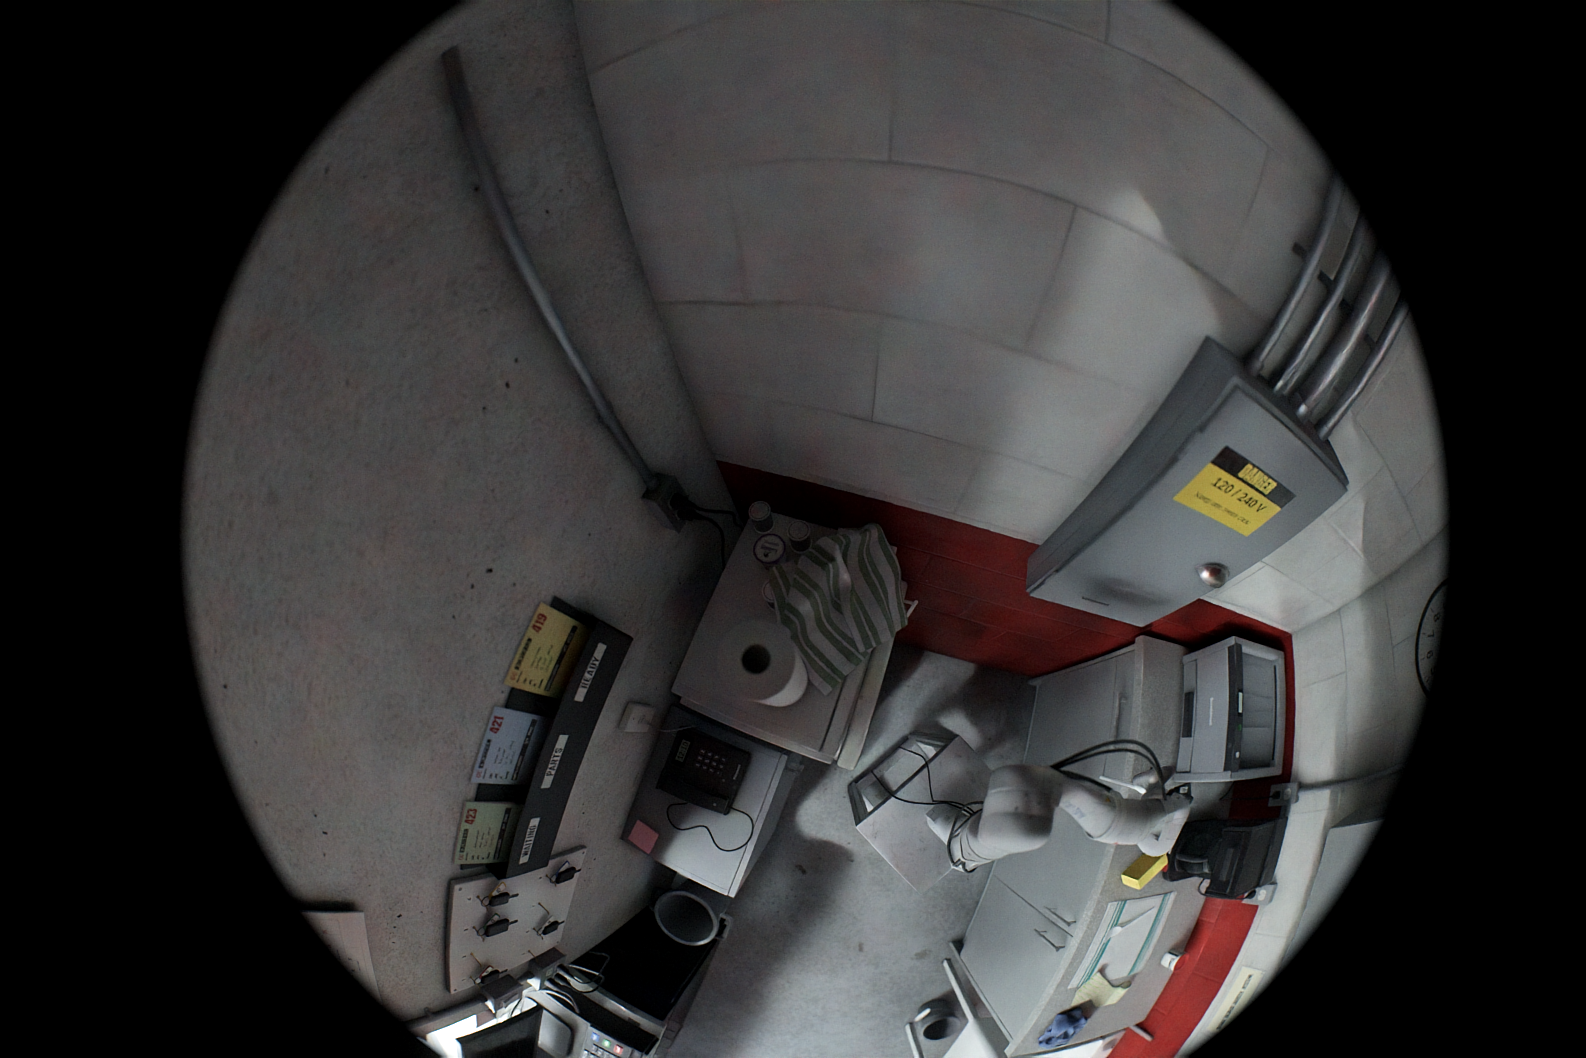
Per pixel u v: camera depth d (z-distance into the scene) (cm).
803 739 61.5
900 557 99.2
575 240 31.4
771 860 128.3
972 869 53.5
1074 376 38.7
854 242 35.1
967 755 90.7
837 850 130.1
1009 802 32.1
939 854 76.8
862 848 130.0
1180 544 40.9
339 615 14.8
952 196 26.7
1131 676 86.3
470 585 32.6
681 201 34.1
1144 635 87.3
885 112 20.5
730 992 86.7
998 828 30.4
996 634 125.7
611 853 69.9
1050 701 132.8
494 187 16.5
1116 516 44.8
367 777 14.3
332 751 10.5
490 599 35.9
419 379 20.5
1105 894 47.8
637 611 70.9
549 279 31.0
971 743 150.5
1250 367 20.0
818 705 64.5
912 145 23.1
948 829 66.5
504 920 26.5
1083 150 16.1
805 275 40.9
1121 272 24.8
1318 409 16.0
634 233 39.3
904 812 84.3
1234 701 49.0
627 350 49.0
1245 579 48.1
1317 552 28.7
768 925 110.3
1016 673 164.0
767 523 80.2
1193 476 31.1
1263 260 11.3
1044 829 28.2
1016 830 28.8
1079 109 12.5
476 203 16.8
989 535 76.1
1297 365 14.3
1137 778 43.1
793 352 53.0
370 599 18.9
